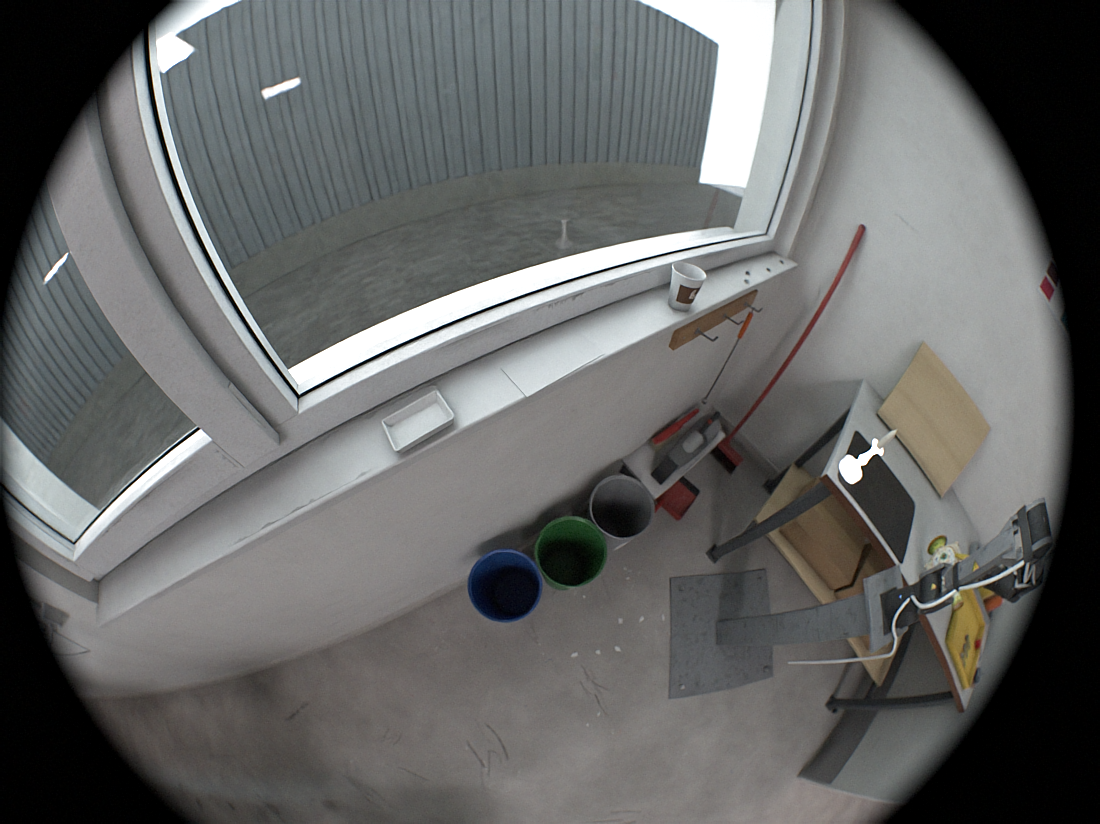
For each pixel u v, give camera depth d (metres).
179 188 0.110
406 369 0.407
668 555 1.184
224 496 0.313
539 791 0.576
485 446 0.543
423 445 0.376
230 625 0.431
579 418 0.681
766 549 1.138
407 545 0.643
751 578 1.056
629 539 0.897
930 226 0.297
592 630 1.013
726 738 0.627
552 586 1.036
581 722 0.774
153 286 0.121
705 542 1.203
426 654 0.944
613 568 1.168
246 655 0.592
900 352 0.580
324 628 0.755
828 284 0.769
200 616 0.340
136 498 0.179
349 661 0.881
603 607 1.069
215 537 0.271
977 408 0.284
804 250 0.797
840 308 0.762
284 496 0.323
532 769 0.646
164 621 0.259
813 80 0.314
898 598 0.256
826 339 0.868
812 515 0.862
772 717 0.628
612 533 1.260
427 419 0.397
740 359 1.312
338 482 0.341
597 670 0.909
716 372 1.161
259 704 0.625
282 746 0.517
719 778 0.499
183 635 0.324
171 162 0.087
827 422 0.980
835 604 0.427
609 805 0.508
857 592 0.627
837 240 0.656
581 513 1.329
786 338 1.042
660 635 0.974
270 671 0.758
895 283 0.514
